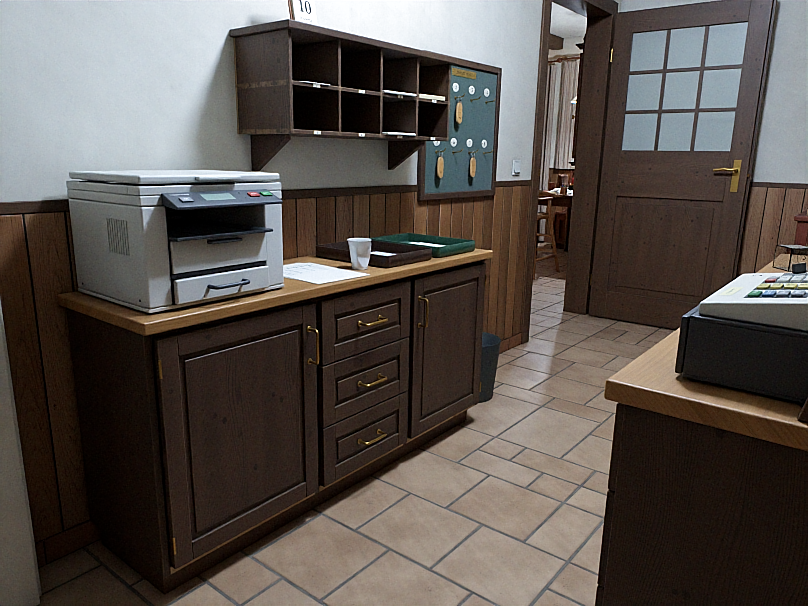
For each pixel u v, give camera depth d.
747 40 3.566
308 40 1.899
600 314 4.384
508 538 1.836
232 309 1.512
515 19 3.114
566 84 7.639
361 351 1.939
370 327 1.958
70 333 1.611
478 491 2.091
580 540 1.832
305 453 1.816
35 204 1.517
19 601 1.485
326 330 1.799
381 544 1.801
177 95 1.768
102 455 1.619
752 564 0.909
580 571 1.694
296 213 2.184
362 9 2.279
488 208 3.195
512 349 3.641
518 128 3.315
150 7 1.667
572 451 2.387
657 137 3.958
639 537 1.013
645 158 4.015
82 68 1.558
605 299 4.343
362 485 2.117
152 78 1.703
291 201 2.155
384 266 2.029
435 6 2.605
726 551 0.929
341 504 2.000
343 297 1.833
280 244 1.663
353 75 2.121
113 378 1.499
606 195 4.208
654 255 4.097
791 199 3.695
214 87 1.856
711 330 0.949
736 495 0.906
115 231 1.427
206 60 1.821
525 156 3.425
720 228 3.826
